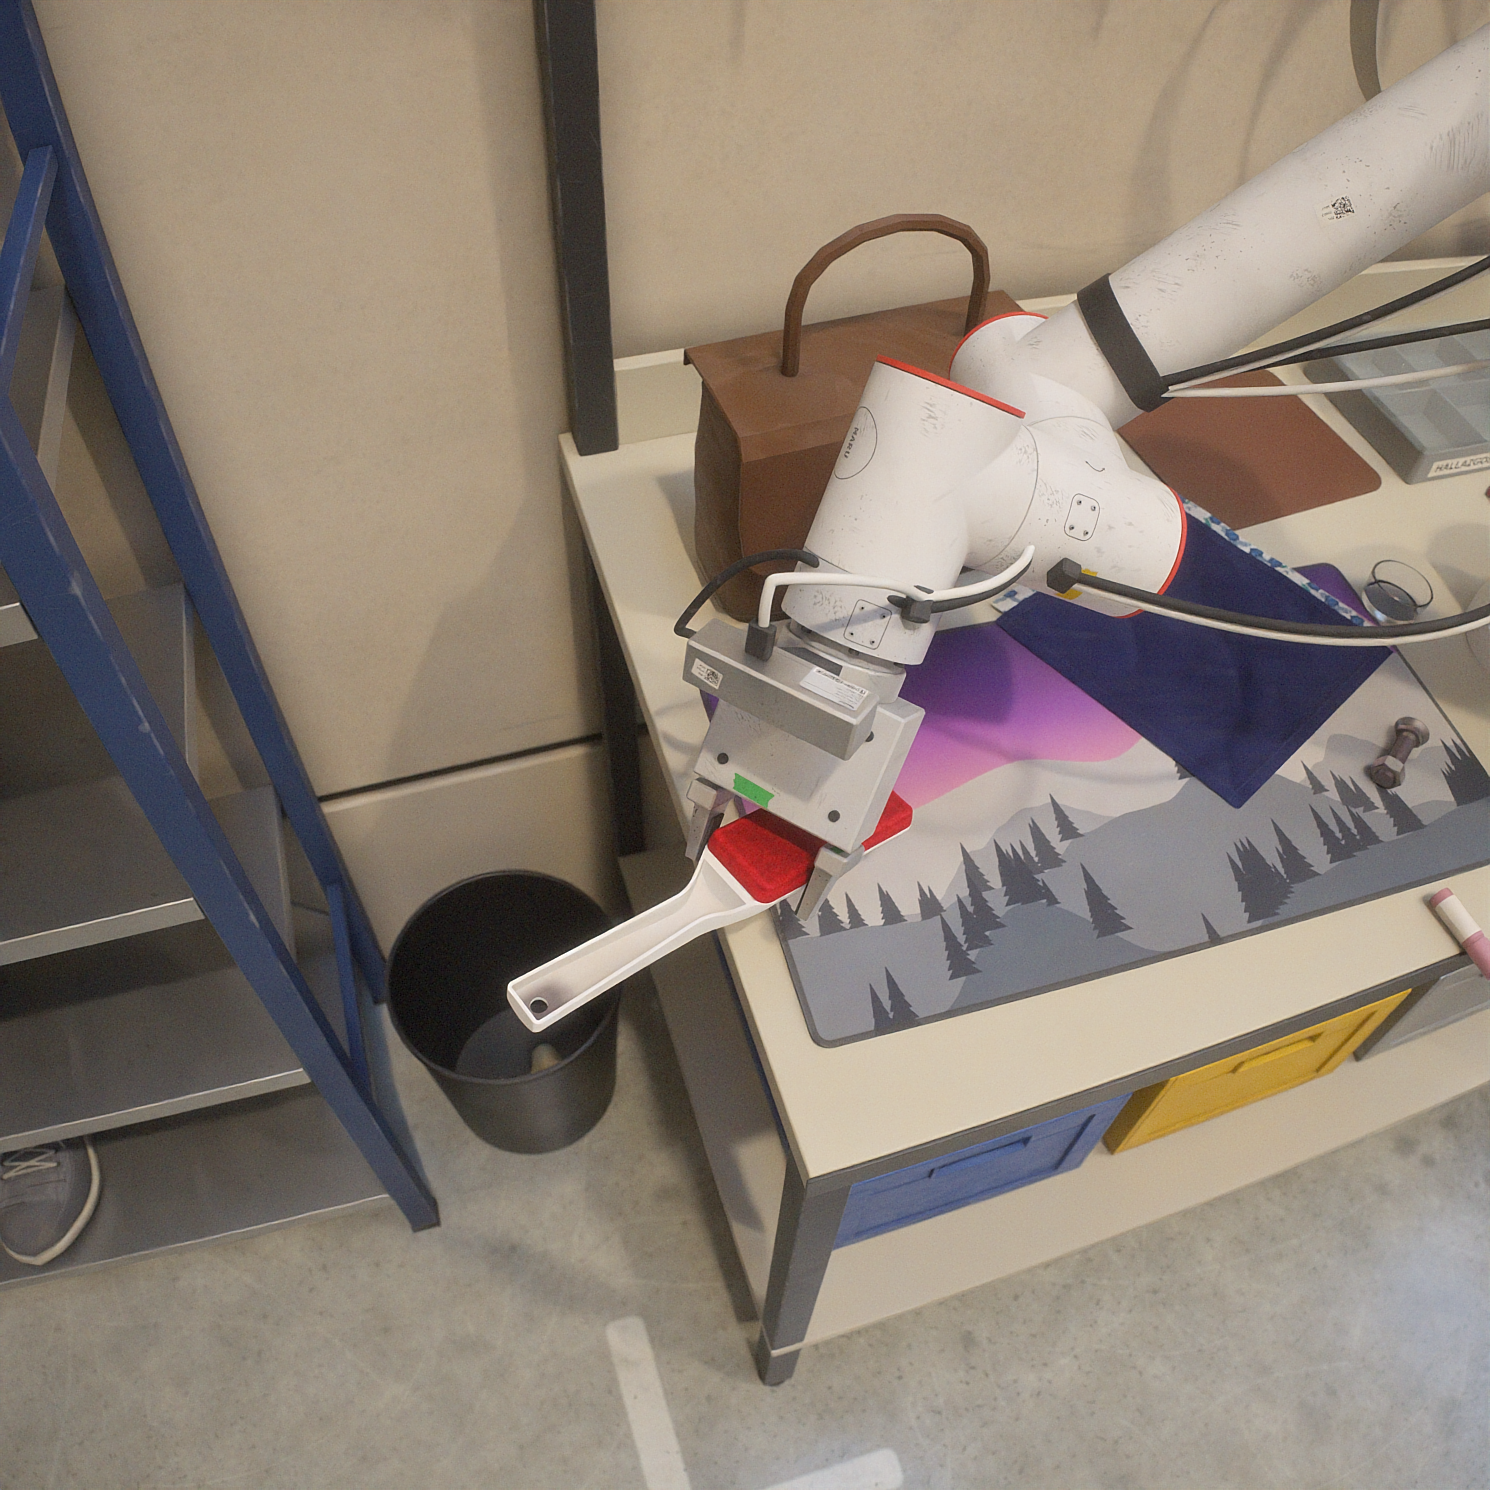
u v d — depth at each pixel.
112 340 0.841
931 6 0.879
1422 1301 1.441
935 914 0.790
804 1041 0.737
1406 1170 1.552
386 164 0.850
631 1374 1.380
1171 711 0.897
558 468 1.117
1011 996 0.755
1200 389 0.665
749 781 0.659
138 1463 1.275
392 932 1.608
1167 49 0.961
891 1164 0.704
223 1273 1.423
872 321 0.873
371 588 1.154
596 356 0.987
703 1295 1.442
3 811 0.884
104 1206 1.330
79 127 0.751
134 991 1.119
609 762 1.404
